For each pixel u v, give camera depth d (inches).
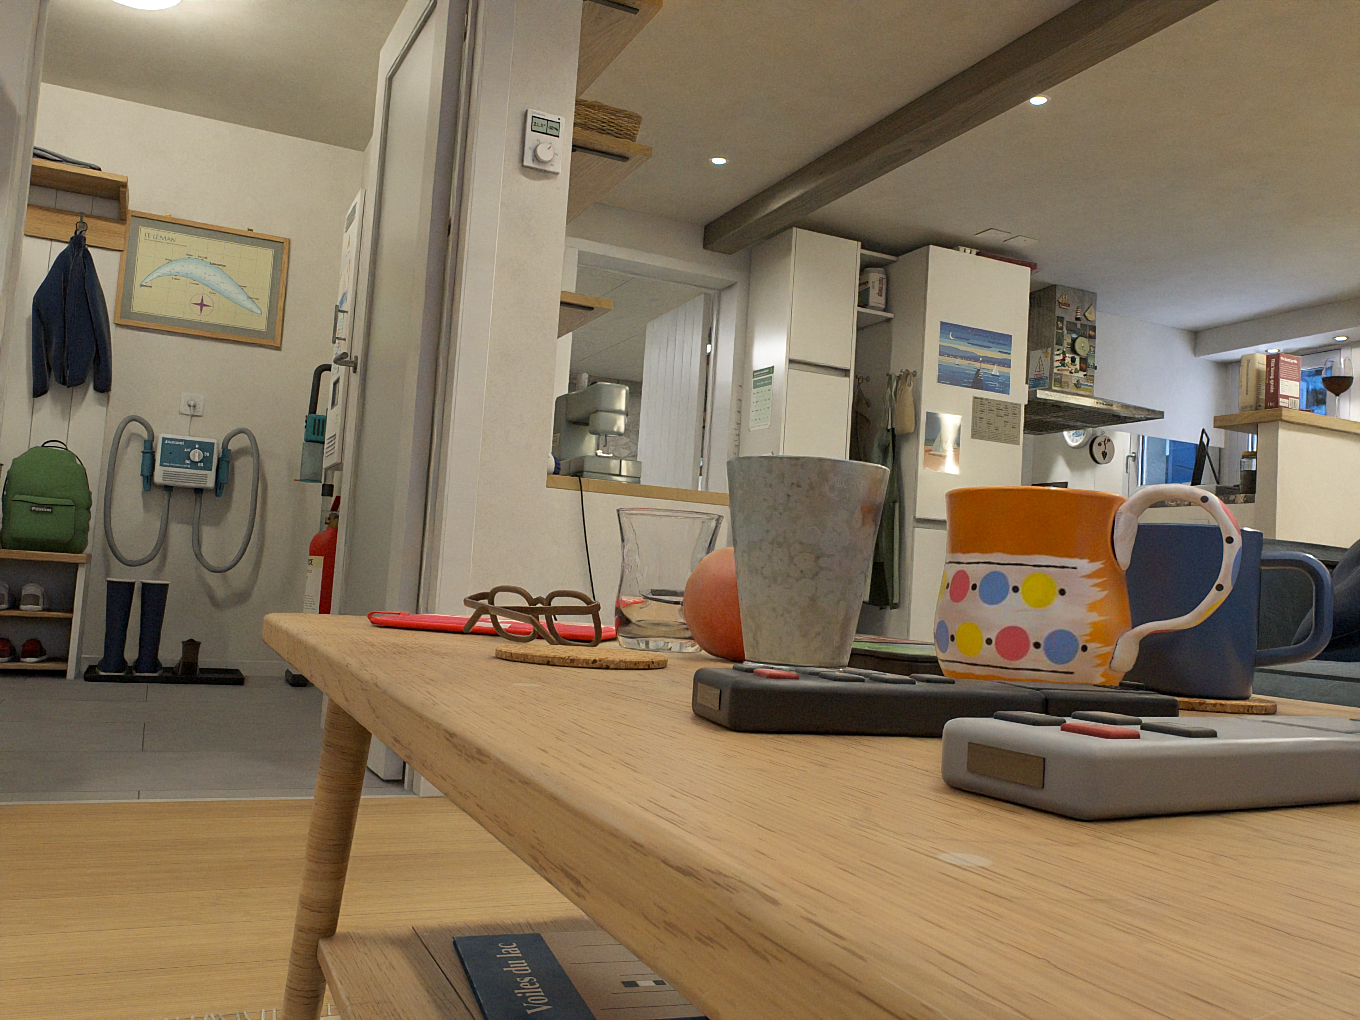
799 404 207.63
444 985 34.47
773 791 10.57
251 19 148.09
